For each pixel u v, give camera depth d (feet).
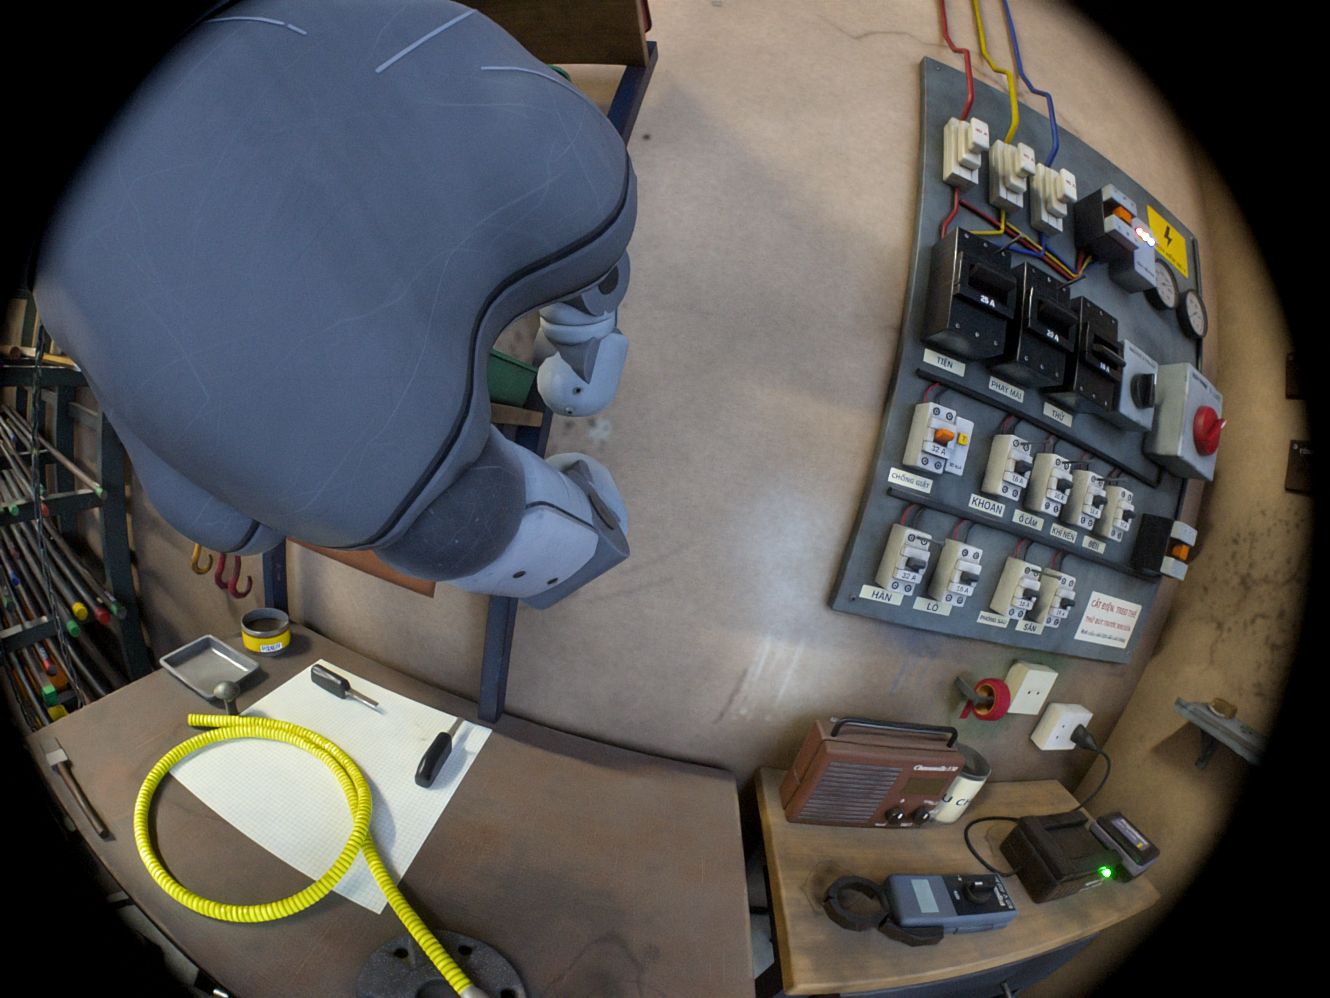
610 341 0.403
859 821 1.291
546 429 1.424
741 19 1.153
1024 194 1.109
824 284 1.360
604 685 1.686
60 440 1.783
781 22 1.135
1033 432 1.283
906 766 1.239
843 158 1.255
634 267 1.420
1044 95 0.869
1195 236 0.948
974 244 1.039
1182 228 0.925
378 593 1.739
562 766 1.448
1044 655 1.471
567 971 0.671
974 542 1.379
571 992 0.614
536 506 0.200
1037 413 1.269
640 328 1.454
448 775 1.235
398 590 1.723
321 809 0.893
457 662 1.747
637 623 1.626
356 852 0.771
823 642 1.566
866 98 1.180
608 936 0.799
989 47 0.986
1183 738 0.977
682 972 0.712
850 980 0.667
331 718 1.270
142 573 2.058
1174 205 0.946
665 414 1.494
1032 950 0.609
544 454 1.474
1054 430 1.241
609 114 1.161
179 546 1.920
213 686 1.105
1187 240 0.932
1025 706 1.404
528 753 1.469
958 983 0.701
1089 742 1.270
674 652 1.631
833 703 1.603
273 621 1.561
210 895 0.458
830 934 0.837
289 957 0.438
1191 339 1.047
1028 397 1.265
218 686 0.995
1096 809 1.336
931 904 0.830
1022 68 0.980
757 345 1.423
